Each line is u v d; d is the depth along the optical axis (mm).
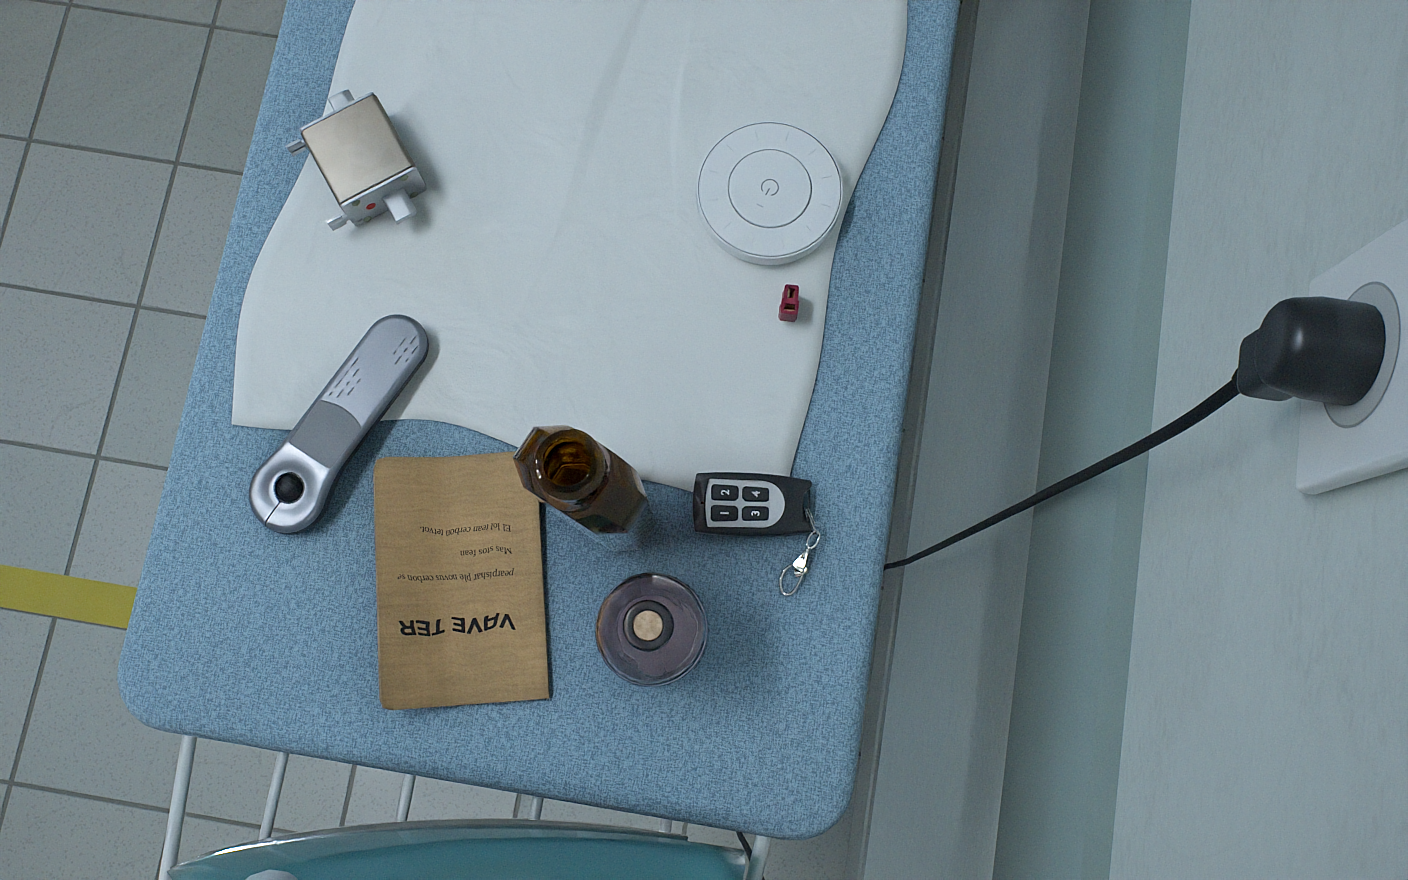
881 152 670
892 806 1232
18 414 1547
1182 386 613
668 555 627
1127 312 666
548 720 611
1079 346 726
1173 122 683
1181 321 629
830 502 632
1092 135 777
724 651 617
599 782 605
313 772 1457
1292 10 551
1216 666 519
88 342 1565
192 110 1630
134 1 1661
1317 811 418
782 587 623
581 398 642
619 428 639
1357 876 388
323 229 662
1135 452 563
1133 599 630
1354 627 414
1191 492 578
